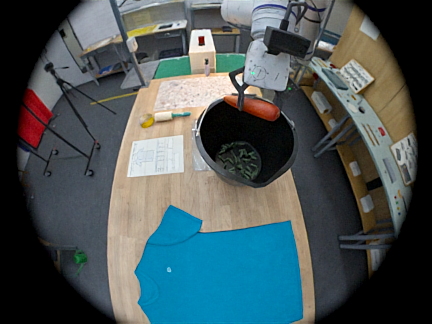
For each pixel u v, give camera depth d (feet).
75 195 4.440
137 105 2.810
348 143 5.050
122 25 1.794
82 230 3.770
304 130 6.176
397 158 2.406
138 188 1.933
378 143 2.766
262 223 1.716
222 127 1.927
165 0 5.491
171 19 6.640
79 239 3.564
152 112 2.688
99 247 3.568
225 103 1.633
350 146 4.831
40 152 5.452
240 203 1.857
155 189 1.936
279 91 0.941
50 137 6.042
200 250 1.540
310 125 6.346
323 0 1.208
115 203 1.796
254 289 1.269
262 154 2.077
